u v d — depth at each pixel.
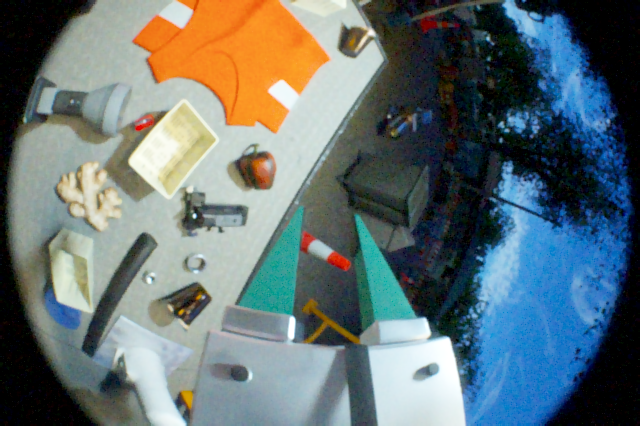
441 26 2.504
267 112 0.439
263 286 0.088
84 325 0.169
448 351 0.057
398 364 0.054
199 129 0.320
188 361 0.448
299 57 0.424
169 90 0.266
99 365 0.171
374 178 2.028
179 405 0.417
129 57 0.168
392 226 2.406
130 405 0.214
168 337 0.387
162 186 0.288
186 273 0.410
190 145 0.342
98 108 0.132
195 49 0.256
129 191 0.270
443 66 3.909
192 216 0.354
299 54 0.416
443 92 4.244
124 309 0.281
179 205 0.363
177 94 0.282
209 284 0.466
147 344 0.324
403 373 0.051
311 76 0.487
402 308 0.090
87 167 0.170
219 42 0.277
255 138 0.448
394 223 2.395
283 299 0.085
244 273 0.544
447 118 5.267
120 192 0.254
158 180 0.295
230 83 0.344
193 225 0.376
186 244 0.396
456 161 5.999
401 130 2.221
